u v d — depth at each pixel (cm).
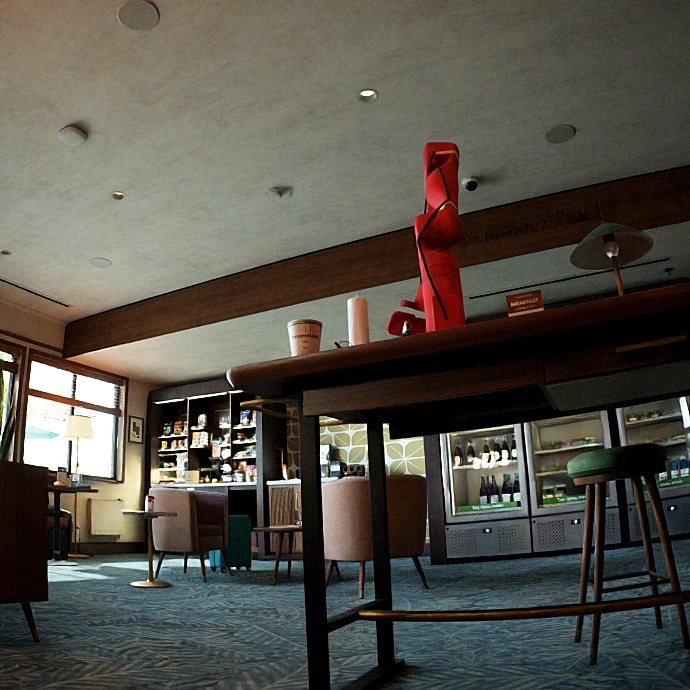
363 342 162.0
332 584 377.2
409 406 173.5
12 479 176.0
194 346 584.4
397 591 328.4
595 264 157.8
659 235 375.0
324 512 339.2
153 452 702.3
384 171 374.3
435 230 130.9
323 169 369.1
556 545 428.7
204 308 523.4
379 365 124.0
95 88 273.3
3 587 160.0
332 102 304.7
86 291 539.1
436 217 131.2
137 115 300.2
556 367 111.5
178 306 540.1
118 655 166.2
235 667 162.4
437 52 268.1
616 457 152.1
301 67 276.0
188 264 496.6
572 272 438.1
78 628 201.1
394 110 313.3
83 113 291.4
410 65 277.5
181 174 362.6
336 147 346.2
